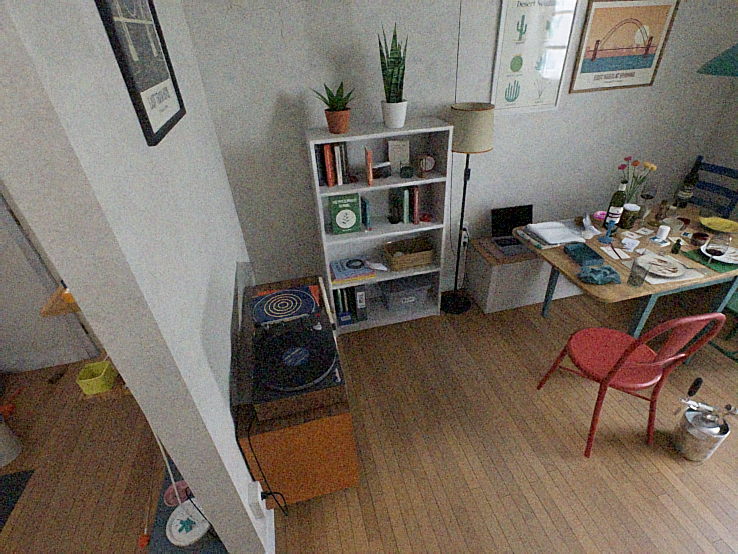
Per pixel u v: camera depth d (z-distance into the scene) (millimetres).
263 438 1335
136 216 810
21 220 2077
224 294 1552
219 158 2041
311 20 1910
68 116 612
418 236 2747
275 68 1982
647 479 1783
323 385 1333
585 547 1565
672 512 1661
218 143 2099
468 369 2396
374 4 1941
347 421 1403
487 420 2083
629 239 2180
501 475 1828
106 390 1094
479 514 1687
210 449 1076
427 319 2819
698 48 2526
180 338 945
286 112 2106
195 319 1098
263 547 1446
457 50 2157
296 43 1946
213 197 1685
